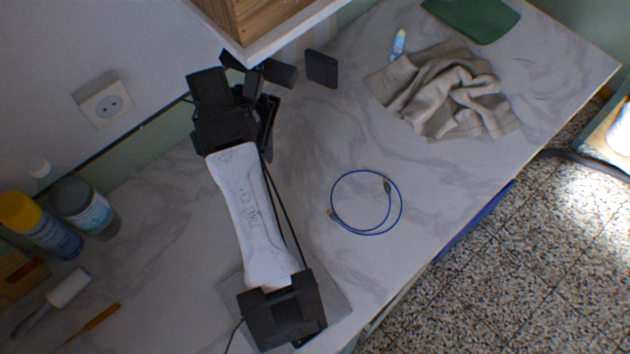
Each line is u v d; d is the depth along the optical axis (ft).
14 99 2.456
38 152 2.805
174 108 3.426
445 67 3.872
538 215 6.573
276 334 1.837
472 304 6.003
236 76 3.692
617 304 6.003
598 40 6.959
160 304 3.137
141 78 3.002
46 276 3.180
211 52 3.305
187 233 3.370
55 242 3.004
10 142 2.615
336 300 3.122
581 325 5.882
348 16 4.250
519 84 4.004
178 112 3.488
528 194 6.723
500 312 5.957
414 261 3.284
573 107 3.898
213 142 1.962
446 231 3.388
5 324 3.065
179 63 3.155
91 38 2.545
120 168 3.444
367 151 3.690
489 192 3.533
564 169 6.914
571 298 6.040
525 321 5.911
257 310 1.700
